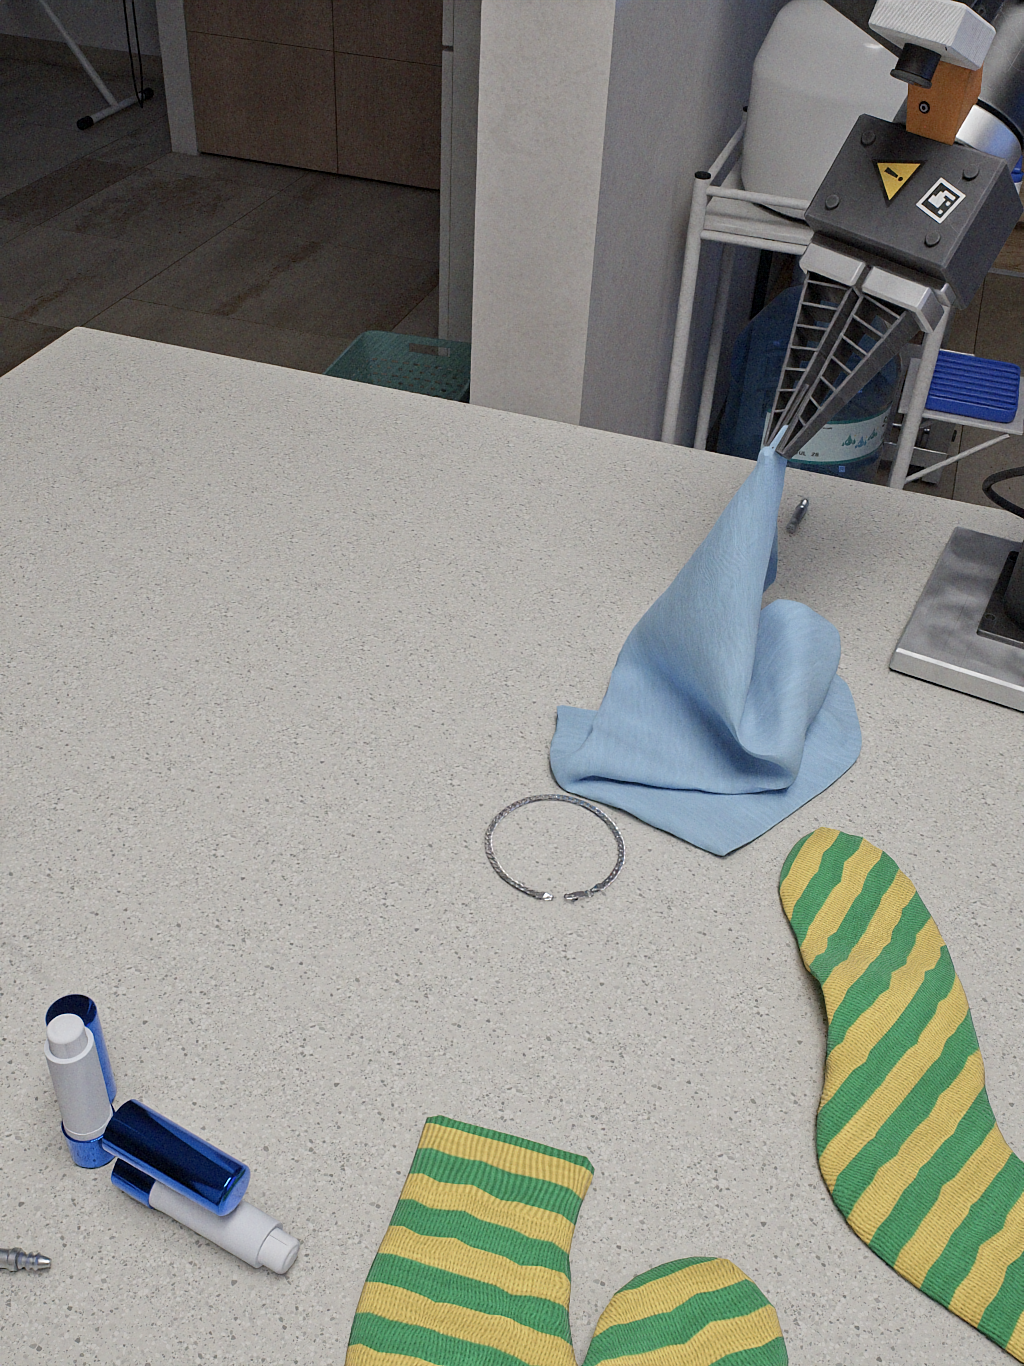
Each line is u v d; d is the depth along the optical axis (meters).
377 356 2.317
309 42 3.433
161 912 0.584
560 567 0.812
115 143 3.766
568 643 0.752
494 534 0.838
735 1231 0.480
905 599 0.802
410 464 0.901
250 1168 0.491
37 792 0.639
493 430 0.945
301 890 0.598
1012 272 3.290
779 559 0.830
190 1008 0.545
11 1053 0.524
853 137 0.577
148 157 3.686
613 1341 0.431
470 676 0.724
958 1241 0.472
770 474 0.601
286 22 3.422
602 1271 0.466
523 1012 0.551
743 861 0.625
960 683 0.727
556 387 1.364
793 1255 0.474
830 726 0.686
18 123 3.866
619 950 0.580
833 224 0.576
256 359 2.734
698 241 1.598
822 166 1.531
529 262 1.294
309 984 0.557
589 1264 0.468
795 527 0.852
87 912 0.582
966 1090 0.522
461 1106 0.515
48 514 0.831
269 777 0.655
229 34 3.488
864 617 0.786
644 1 1.227
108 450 0.897
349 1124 0.507
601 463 0.915
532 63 1.184
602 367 1.423
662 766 0.653
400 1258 0.458
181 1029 0.537
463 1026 0.544
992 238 0.571
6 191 3.426
